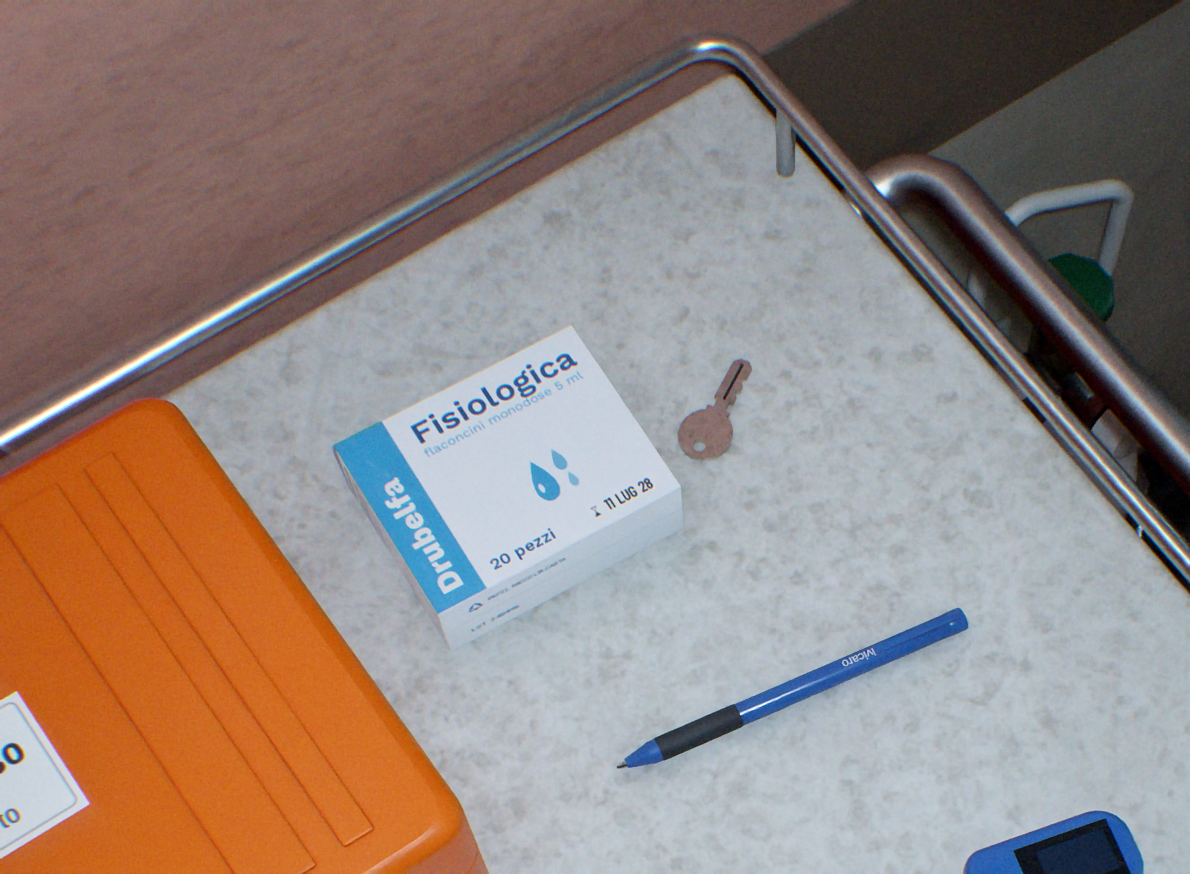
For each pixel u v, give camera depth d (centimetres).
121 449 76.2
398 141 91.8
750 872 81.1
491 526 82.3
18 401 90.6
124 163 82.9
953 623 83.7
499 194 99.2
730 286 90.1
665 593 85.2
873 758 82.7
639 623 84.7
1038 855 77.9
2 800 71.6
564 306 89.8
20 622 73.9
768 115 93.2
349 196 92.8
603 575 85.4
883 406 88.0
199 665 73.3
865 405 88.1
